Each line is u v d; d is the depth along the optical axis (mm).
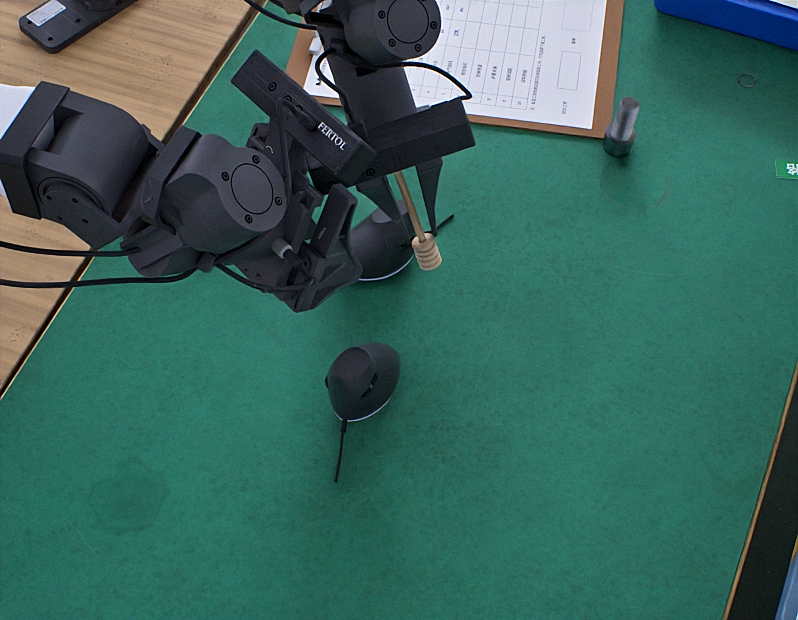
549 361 1235
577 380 1223
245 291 1284
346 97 1007
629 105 1325
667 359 1235
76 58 1541
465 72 1441
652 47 1466
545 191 1350
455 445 1186
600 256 1303
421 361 1237
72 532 1141
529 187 1353
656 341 1246
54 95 923
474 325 1259
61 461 1181
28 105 915
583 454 1179
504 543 1132
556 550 1127
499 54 1457
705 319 1260
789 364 1230
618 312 1265
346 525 1143
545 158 1375
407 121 1039
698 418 1199
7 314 1336
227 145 899
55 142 914
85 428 1200
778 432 1193
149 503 1157
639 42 1471
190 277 1294
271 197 913
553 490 1160
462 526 1141
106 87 1513
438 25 1039
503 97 1420
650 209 1336
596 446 1184
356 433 1194
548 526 1140
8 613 1099
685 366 1230
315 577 1116
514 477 1167
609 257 1302
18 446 1190
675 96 1424
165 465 1178
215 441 1191
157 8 1587
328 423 1201
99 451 1186
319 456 1182
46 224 1401
